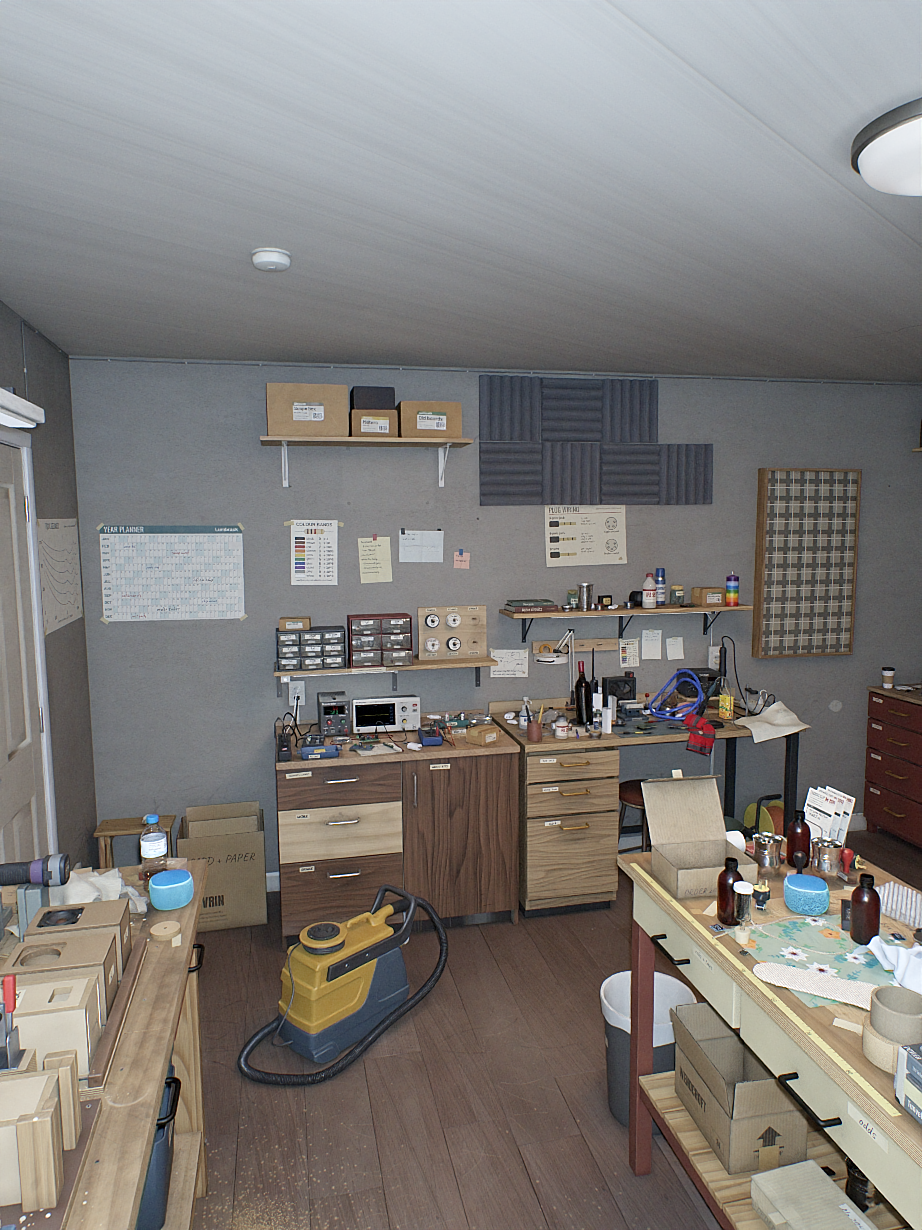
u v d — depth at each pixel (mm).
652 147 1570
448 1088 2468
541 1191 2083
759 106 1419
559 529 3938
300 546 3682
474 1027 2765
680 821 2016
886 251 2192
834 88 1362
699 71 1307
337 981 2595
